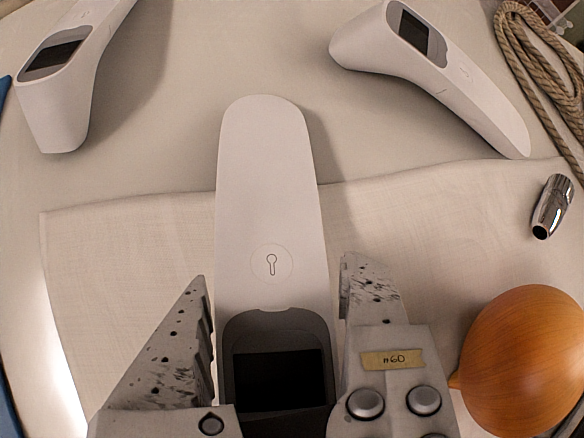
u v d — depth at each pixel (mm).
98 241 120
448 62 130
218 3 160
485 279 150
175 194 131
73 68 91
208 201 133
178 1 156
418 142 160
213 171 137
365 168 150
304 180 113
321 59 161
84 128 117
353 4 179
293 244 101
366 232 142
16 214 114
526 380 77
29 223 115
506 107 150
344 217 142
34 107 91
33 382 99
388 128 158
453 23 198
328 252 137
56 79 86
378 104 161
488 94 142
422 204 151
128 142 133
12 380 95
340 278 109
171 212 129
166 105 140
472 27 204
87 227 120
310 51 161
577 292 167
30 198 118
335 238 139
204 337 82
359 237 141
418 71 131
